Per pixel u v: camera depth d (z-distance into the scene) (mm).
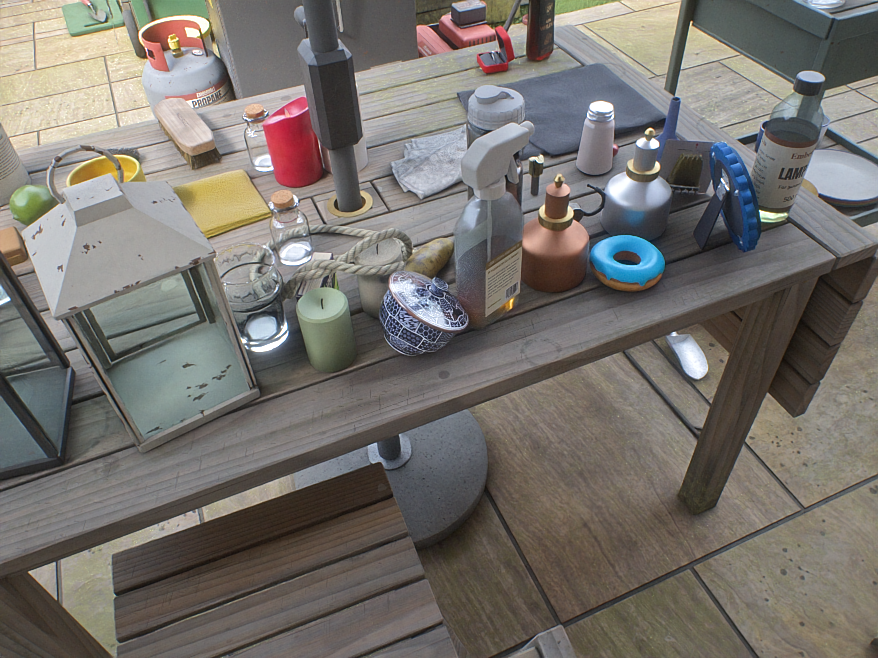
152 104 2592
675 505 1538
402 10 2470
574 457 1635
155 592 963
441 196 1115
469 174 753
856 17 1327
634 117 1231
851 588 1394
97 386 860
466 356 871
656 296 932
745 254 985
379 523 1023
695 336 1887
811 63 1432
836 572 1418
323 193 1136
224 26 2271
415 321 803
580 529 1507
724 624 1354
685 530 1496
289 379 857
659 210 972
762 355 1152
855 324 1895
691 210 1061
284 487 1608
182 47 2641
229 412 830
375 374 856
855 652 1310
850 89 2786
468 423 1642
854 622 1348
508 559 1465
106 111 2901
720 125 2634
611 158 1123
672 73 1794
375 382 847
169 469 771
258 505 1053
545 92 1314
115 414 829
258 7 2273
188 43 2642
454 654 890
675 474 1592
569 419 1711
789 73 1490
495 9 3316
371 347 889
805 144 931
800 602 1379
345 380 851
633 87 1335
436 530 1465
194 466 773
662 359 1835
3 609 804
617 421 1702
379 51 2534
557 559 1461
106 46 3355
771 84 2840
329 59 917
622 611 1381
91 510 739
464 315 848
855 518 1499
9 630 833
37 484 764
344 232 1046
